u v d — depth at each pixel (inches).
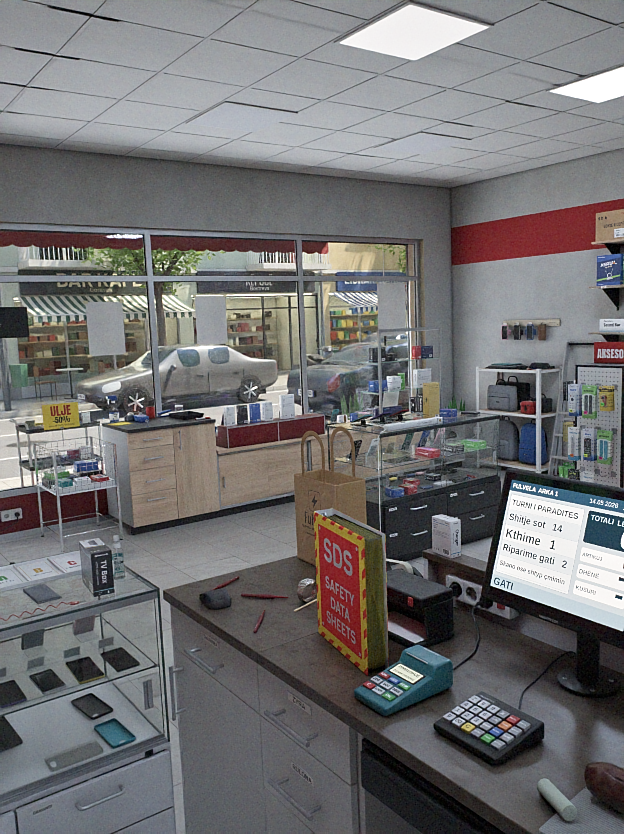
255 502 266.43
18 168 232.26
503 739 50.71
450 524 76.18
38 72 168.83
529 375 316.38
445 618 68.65
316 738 62.84
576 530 55.93
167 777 88.02
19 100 187.07
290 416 274.33
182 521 252.08
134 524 239.30
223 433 258.86
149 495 241.45
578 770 48.82
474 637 69.51
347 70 174.47
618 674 61.40
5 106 191.56
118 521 260.17
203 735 82.30
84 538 240.81
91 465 229.78
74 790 81.41
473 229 332.69
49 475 235.69
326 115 212.14
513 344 321.52
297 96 192.76
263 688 69.60
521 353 318.55
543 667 63.12
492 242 324.72
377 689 58.07
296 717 65.19
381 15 143.16
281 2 135.78
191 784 86.75
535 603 57.48
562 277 297.72
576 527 55.98
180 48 156.34
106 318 256.60
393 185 321.33
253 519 255.72
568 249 294.05
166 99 191.11
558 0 139.97
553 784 47.48
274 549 221.00
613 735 52.66
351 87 188.80
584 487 56.14
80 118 205.28
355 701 58.76
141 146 239.39
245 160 266.54
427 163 284.21
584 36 158.80
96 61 162.91
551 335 305.06
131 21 141.55
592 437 158.20
